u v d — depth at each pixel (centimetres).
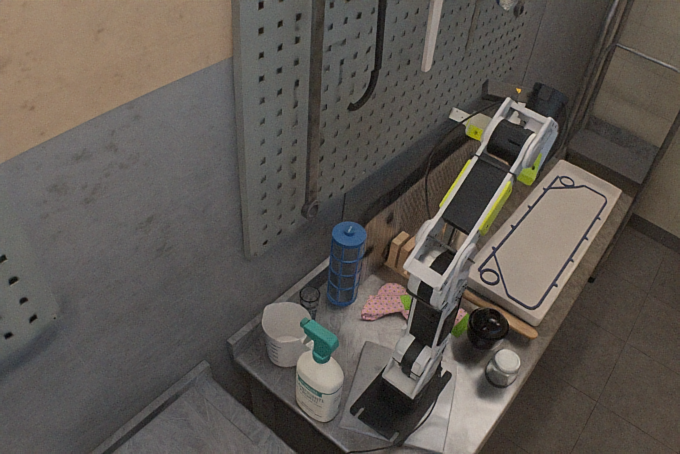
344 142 106.4
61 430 82.2
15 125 52.4
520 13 132.4
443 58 122.7
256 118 81.5
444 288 80.3
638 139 259.3
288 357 111.3
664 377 225.2
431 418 107.4
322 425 105.8
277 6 72.4
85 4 52.0
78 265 69.4
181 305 93.3
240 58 72.4
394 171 137.8
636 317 249.8
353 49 92.4
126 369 89.1
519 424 205.3
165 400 101.0
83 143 60.8
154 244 80.0
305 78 86.0
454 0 112.5
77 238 67.1
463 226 76.5
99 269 73.0
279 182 95.3
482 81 150.4
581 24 218.9
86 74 56.5
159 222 78.6
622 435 203.6
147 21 59.4
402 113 120.2
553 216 158.1
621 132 263.6
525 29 164.1
